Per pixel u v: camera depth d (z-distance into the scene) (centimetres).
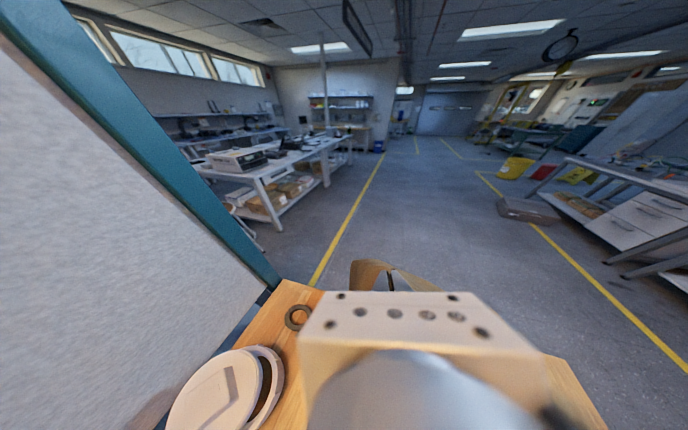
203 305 30.0
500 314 107.5
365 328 8.1
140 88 235.3
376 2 174.2
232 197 185.0
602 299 115.9
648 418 71.3
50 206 14.0
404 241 167.2
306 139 268.8
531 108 696.1
